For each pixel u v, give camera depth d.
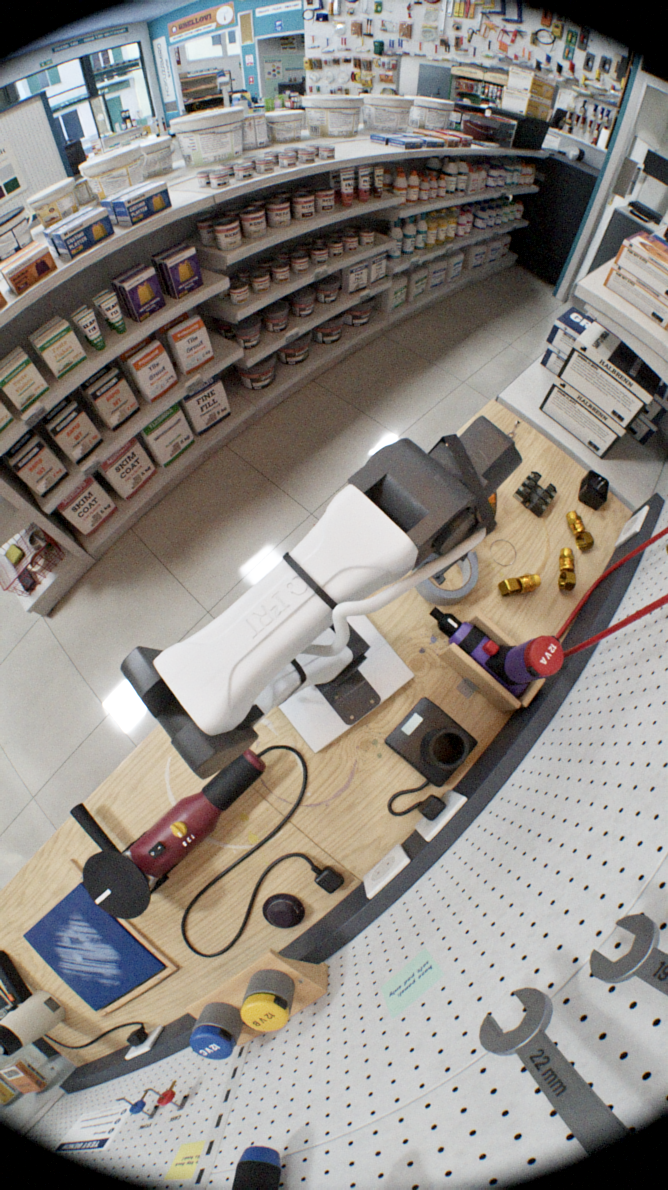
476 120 1.161
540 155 1.441
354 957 0.407
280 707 0.653
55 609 1.663
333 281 1.590
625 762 0.317
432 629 0.708
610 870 0.222
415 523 0.268
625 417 0.692
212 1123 0.156
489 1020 0.145
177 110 4.561
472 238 1.893
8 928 0.497
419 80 4.000
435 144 1.091
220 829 0.603
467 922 0.317
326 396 2.011
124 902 0.463
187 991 0.488
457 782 0.624
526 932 0.239
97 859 0.484
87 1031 0.419
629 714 0.371
